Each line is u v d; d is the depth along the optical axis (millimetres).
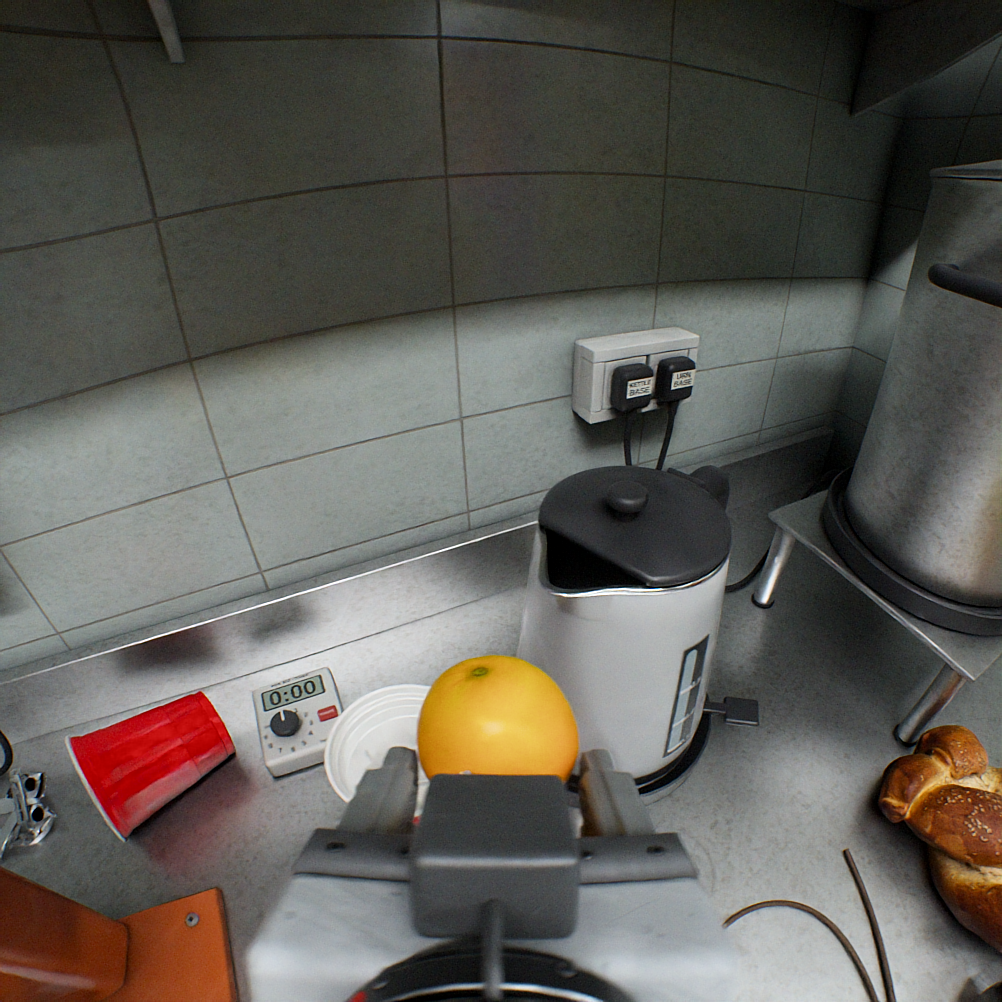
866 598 564
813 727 440
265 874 345
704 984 81
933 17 369
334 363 398
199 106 261
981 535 338
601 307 473
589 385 478
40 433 317
